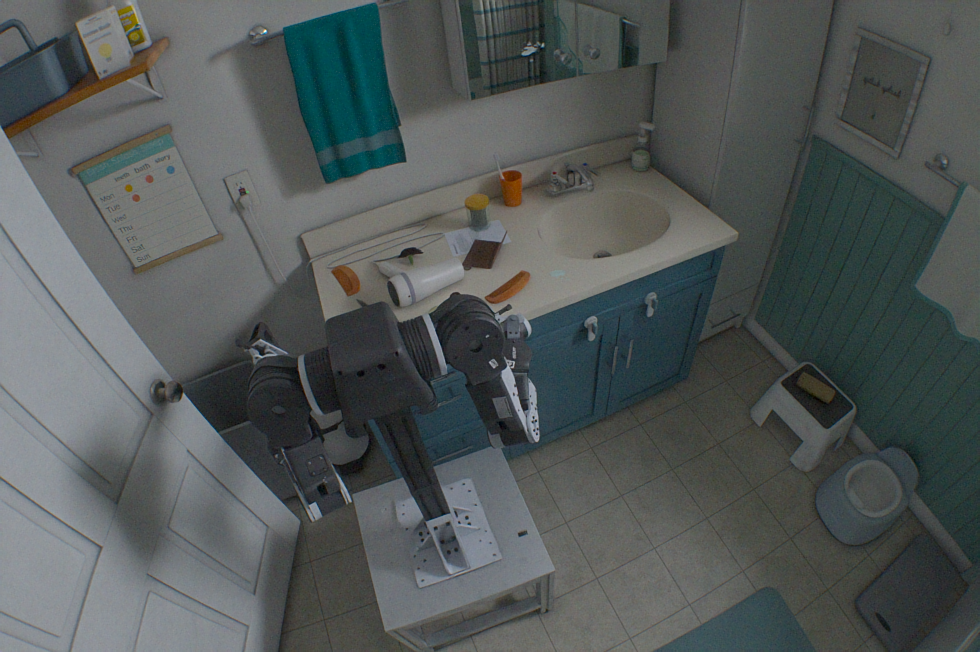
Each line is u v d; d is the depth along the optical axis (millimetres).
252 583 1405
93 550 814
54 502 733
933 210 1143
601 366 1625
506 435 870
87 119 1004
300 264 1553
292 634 1506
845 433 1668
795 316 1876
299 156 1323
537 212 1567
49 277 776
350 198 1474
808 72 1311
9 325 679
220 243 1391
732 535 1582
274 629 1463
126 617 851
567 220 1642
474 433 1595
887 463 1493
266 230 1429
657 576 1530
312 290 1636
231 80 1112
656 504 1709
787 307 1906
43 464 723
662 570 1541
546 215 1572
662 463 1819
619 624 1440
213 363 1659
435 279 1305
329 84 1138
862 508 1398
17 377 689
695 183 1592
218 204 1312
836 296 1631
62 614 687
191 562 1121
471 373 764
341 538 1750
